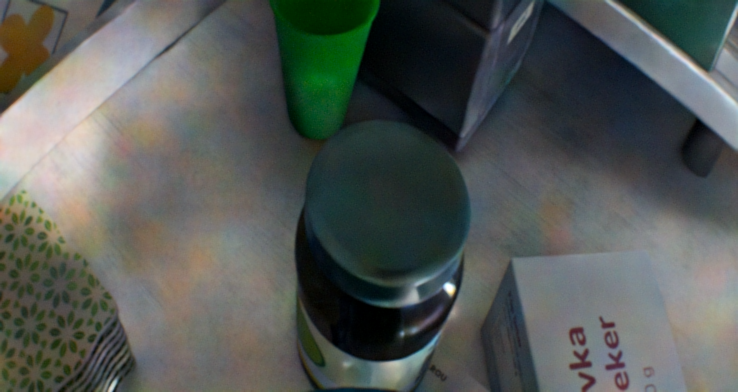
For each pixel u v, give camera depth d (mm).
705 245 493
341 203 288
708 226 506
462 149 514
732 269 482
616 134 553
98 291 325
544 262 366
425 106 497
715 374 420
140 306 397
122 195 443
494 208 484
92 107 481
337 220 282
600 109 569
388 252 277
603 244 478
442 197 298
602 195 507
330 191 291
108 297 324
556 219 486
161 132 481
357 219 284
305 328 328
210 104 505
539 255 464
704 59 458
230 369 383
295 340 401
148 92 503
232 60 537
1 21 368
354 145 309
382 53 499
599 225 489
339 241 276
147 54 515
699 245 492
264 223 448
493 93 513
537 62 592
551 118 551
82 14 442
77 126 473
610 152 538
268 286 420
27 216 345
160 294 404
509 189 497
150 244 424
